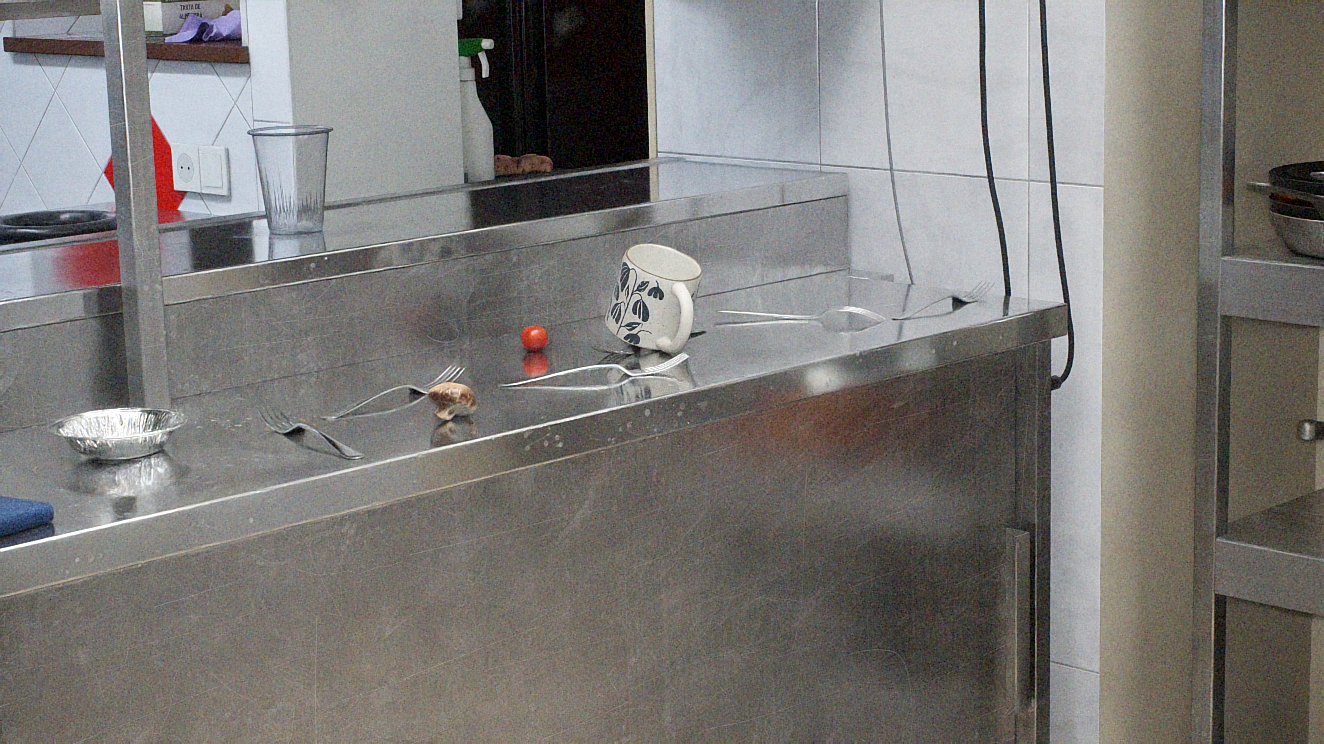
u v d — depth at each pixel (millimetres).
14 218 4006
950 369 2761
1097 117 2829
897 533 2728
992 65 2926
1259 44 3040
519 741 2317
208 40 4207
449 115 4185
